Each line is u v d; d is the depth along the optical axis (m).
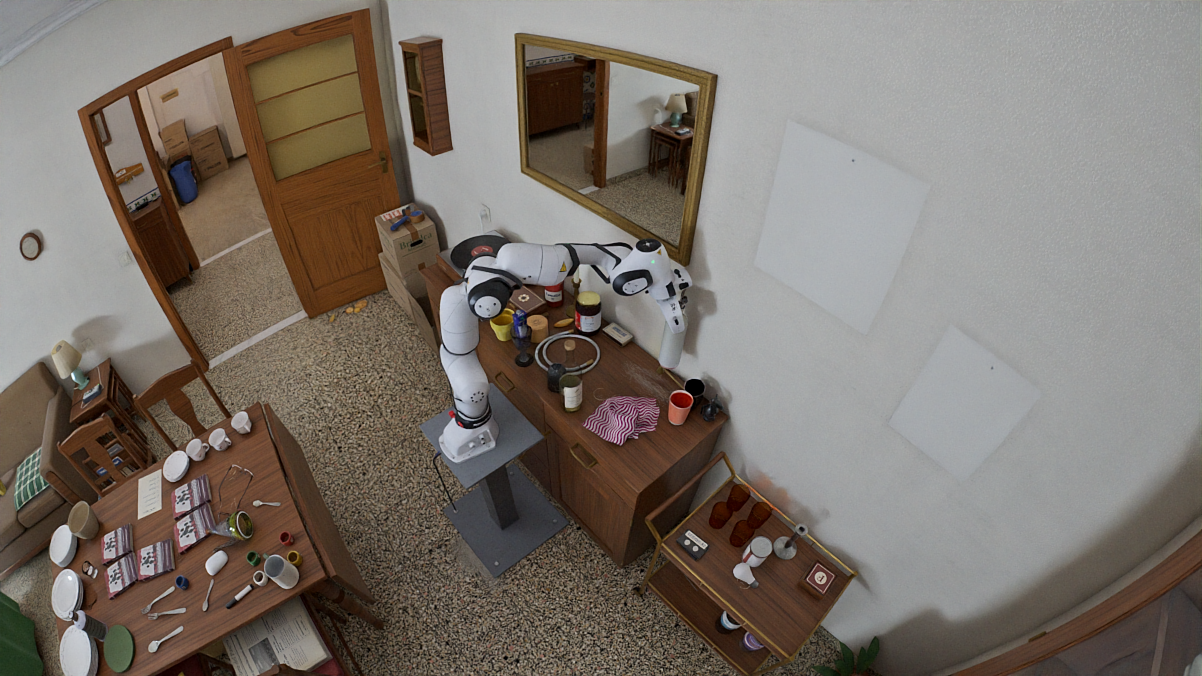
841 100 0.859
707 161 1.234
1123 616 0.312
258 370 2.826
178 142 4.858
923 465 1.074
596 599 1.941
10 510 1.223
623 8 1.161
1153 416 0.488
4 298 1.289
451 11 1.802
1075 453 0.682
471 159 2.293
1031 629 0.855
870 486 1.258
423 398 2.736
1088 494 0.663
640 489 1.435
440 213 2.962
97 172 1.583
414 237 2.867
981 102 0.619
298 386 2.748
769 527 1.566
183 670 1.067
